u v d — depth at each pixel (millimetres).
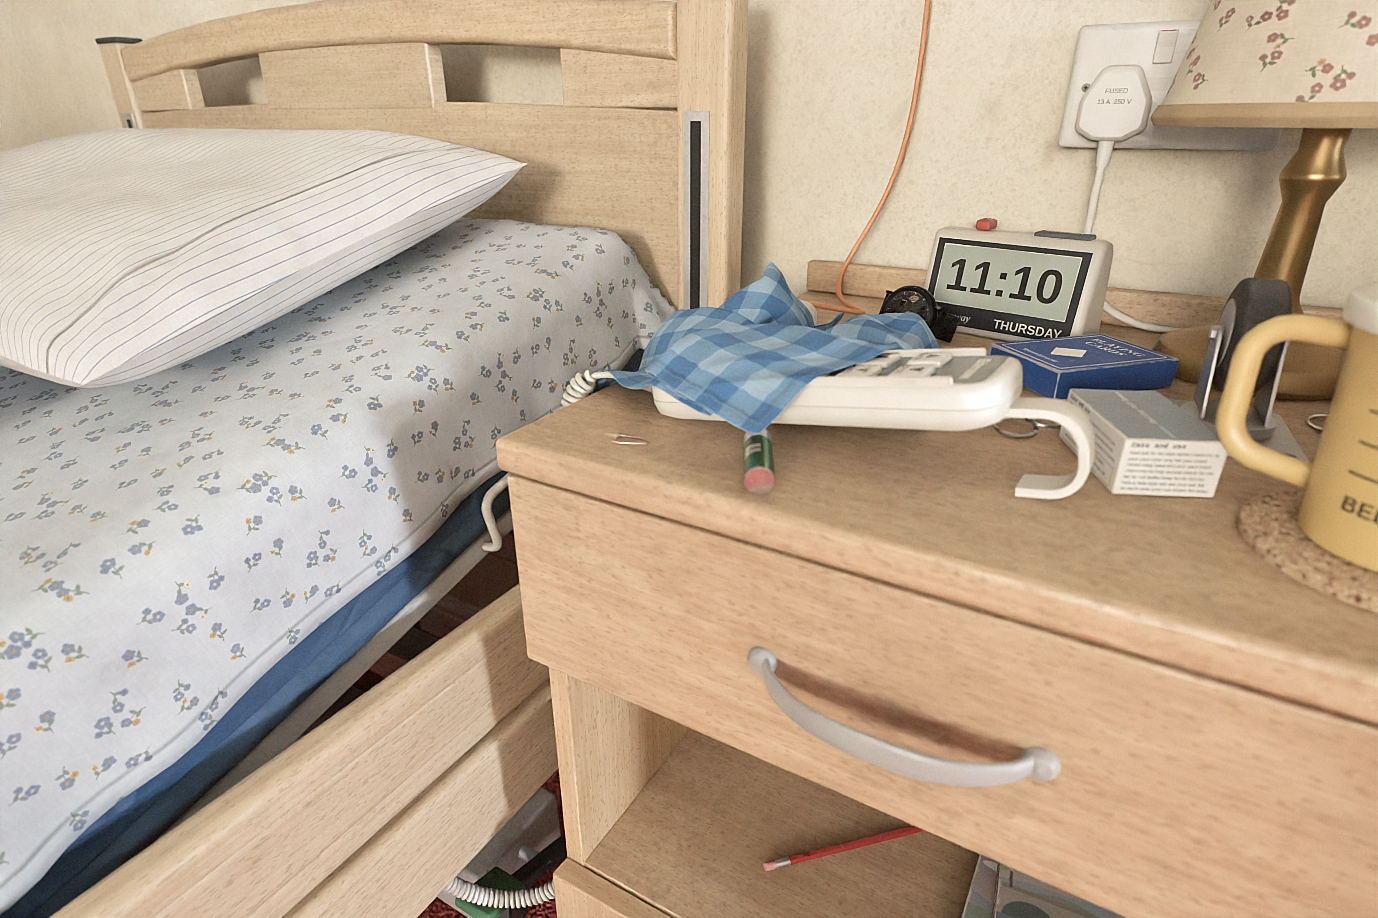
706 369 399
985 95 649
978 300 591
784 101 737
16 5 1371
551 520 415
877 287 718
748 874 558
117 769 396
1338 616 264
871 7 669
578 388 475
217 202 554
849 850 577
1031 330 569
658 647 409
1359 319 266
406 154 643
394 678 501
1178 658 266
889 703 343
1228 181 587
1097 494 349
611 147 732
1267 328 304
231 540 427
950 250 601
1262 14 402
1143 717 284
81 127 1410
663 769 648
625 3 664
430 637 746
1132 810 301
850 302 710
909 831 586
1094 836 314
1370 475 270
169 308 474
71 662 369
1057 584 282
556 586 434
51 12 1322
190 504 422
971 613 306
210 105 1192
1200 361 487
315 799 447
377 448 499
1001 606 293
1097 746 298
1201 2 557
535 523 423
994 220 590
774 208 782
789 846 580
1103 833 311
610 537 396
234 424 483
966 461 383
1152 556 300
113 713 388
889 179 714
